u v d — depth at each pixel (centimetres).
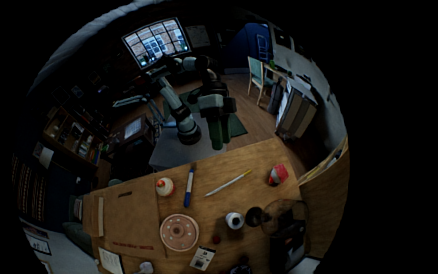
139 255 30.8
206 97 19.2
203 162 40.5
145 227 35.4
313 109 31.5
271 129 121.8
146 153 175.6
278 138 112.8
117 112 316.5
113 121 292.6
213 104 19.1
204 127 70.7
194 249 28.6
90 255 53.3
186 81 253.9
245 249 23.1
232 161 36.9
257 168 32.6
